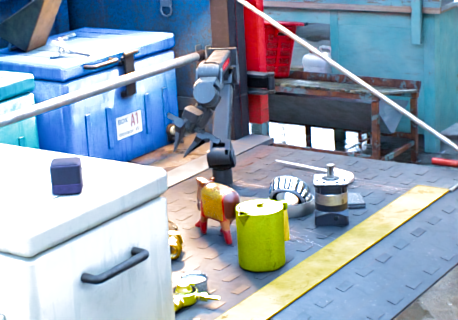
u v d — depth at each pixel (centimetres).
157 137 377.5
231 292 256.7
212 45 378.4
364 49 612.4
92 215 207.1
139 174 222.0
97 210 208.1
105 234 210.8
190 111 303.2
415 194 313.9
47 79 341.3
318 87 563.0
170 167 356.9
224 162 327.4
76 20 417.7
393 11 592.8
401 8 589.6
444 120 608.7
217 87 312.1
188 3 384.4
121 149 362.4
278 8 638.9
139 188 217.9
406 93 580.5
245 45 382.2
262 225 263.5
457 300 417.4
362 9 603.5
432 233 289.4
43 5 351.7
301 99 573.9
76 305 206.1
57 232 199.7
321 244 282.8
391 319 248.5
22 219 199.9
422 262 274.4
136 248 217.4
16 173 228.2
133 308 220.4
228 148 326.9
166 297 229.1
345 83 599.6
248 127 389.0
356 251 274.9
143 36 375.6
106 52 352.6
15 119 310.9
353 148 621.6
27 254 194.9
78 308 206.6
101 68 350.3
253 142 379.2
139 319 222.4
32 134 329.2
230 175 331.6
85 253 206.6
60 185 210.9
